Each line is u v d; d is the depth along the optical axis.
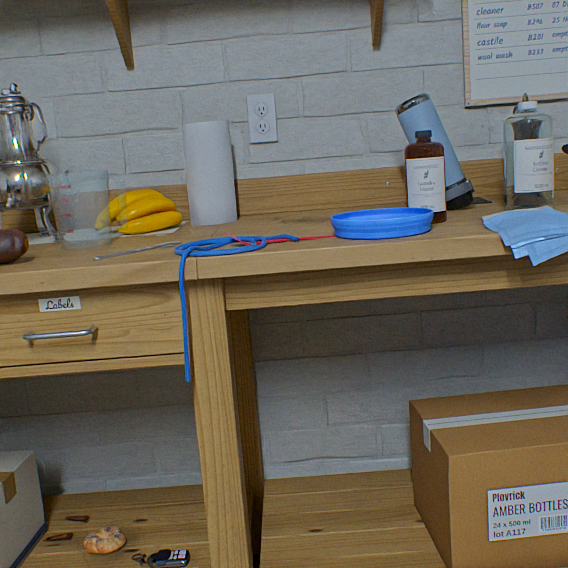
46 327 1.190
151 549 1.557
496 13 1.668
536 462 1.332
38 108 1.444
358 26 1.686
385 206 1.684
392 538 1.523
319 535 1.558
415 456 1.595
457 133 1.729
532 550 1.363
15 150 1.464
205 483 1.238
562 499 1.345
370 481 1.782
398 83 1.709
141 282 1.133
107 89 1.717
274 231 1.382
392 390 1.846
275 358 1.836
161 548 1.558
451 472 1.326
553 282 1.198
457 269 1.194
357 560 1.454
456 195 1.470
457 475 1.327
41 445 1.877
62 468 1.888
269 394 1.854
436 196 1.289
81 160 1.743
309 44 1.692
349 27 1.686
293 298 1.204
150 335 1.192
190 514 1.693
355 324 1.815
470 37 1.678
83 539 1.621
